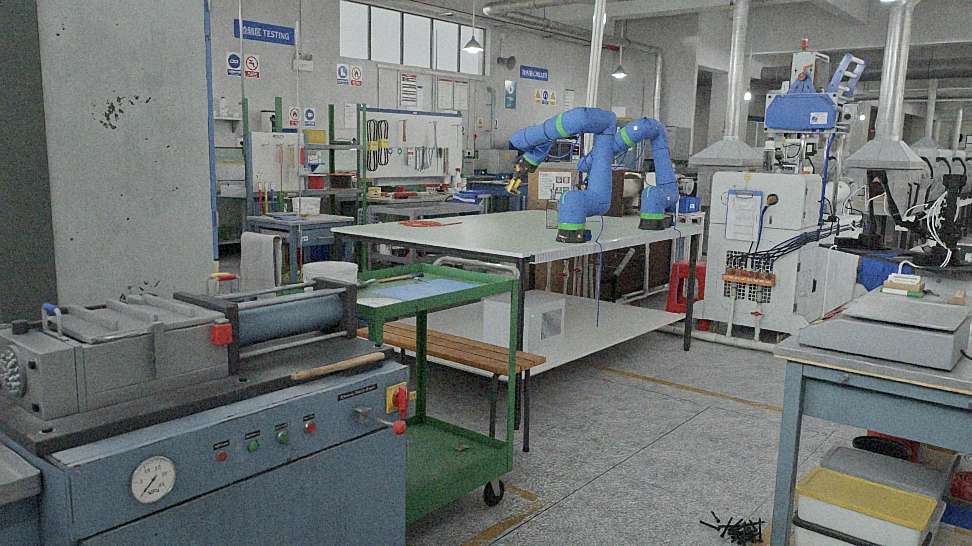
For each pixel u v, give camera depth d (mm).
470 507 2672
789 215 4772
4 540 1306
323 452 1659
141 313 1531
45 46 1789
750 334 5291
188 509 1415
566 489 2830
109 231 1959
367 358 1778
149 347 1487
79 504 1257
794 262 4785
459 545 2417
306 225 4206
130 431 1390
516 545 2425
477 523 2560
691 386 4097
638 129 4297
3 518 1301
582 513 2647
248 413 1499
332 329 1985
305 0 8909
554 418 3567
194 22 2068
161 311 1615
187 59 2066
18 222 1784
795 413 1888
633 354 4707
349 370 1743
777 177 4793
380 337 2082
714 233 5102
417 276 2723
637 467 3040
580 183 5175
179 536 1408
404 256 5189
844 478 2052
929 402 1727
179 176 2090
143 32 1964
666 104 13886
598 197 3716
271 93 8705
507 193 8629
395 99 10221
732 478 2958
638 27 14070
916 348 1707
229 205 8461
